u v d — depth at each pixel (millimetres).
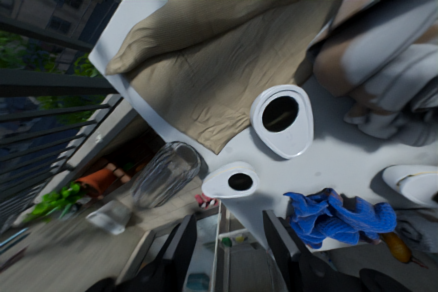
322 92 135
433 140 105
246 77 135
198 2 97
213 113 158
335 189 197
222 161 194
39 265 1192
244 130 165
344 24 77
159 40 116
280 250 60
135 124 647
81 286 1326
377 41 64
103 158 734
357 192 195
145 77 145
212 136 173
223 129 166
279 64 126
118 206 1775
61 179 747
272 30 115
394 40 59
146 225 1986
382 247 603
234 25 114
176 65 136
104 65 145
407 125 110
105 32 130
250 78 135
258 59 126
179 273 59
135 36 116
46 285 1173
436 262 501
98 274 1459
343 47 78
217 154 187
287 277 55
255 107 112
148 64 138
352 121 124
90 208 1671
